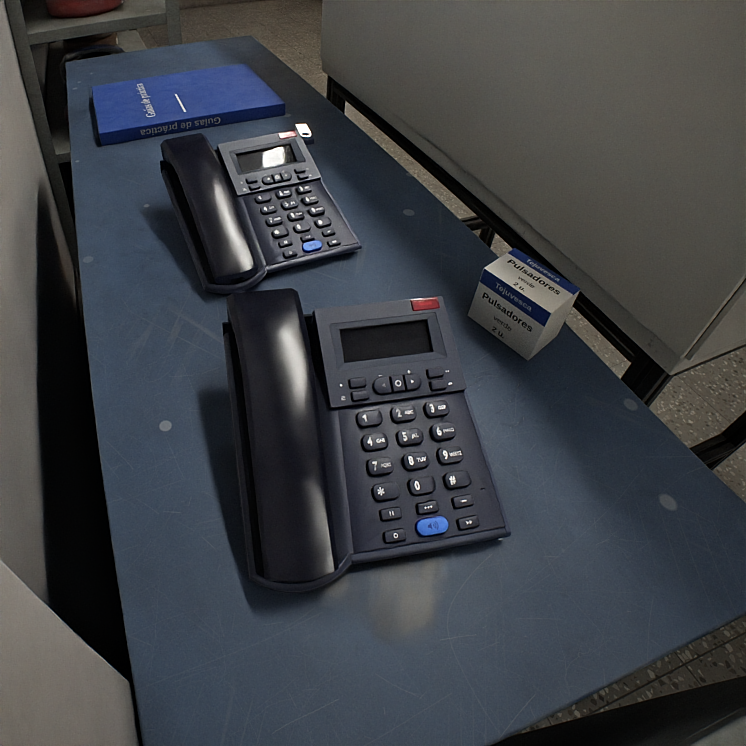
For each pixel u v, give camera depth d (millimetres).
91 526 909
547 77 550
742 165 367
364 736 238
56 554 621
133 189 679
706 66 378
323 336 384
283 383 337
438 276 521
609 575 287
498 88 633
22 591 148
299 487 302
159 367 448
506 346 443
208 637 281
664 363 473
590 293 558
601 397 392
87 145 788
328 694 254
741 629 842
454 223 590
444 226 586
